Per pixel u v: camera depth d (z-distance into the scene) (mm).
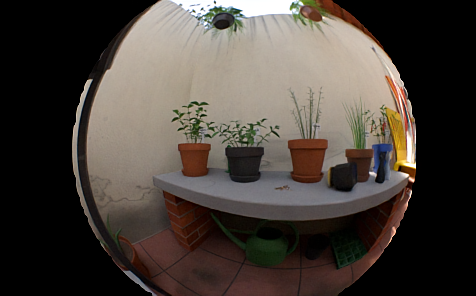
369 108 380
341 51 396
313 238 399
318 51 481
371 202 134
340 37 344
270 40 600
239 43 689
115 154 299
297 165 386
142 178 467
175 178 421
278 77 601
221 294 145
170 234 503
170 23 330
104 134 219
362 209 147
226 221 730
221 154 732
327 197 216
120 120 318
